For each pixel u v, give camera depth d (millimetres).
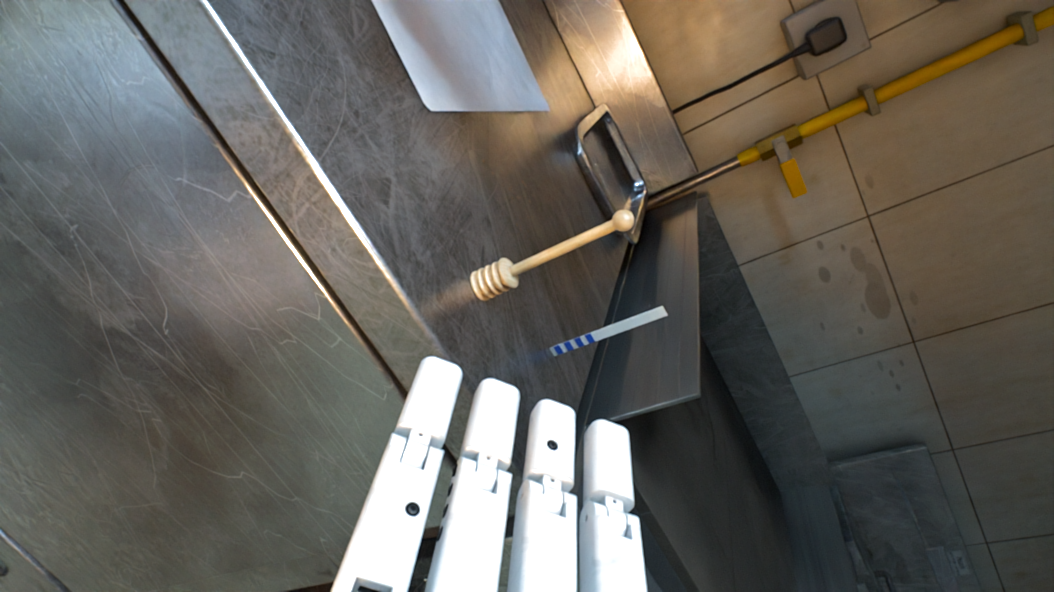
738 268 860
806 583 860
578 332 470
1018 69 731
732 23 790
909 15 734
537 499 145
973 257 849
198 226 303
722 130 859
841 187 852
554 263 480
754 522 771
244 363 345
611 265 625
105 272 340
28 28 273
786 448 989
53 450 456
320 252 287
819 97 804
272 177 273
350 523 395
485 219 397
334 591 109
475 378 315
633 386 457
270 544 436
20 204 332
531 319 403
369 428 343
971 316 890
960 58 713
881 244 875
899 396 984
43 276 357
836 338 965
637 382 459
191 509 442
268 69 260
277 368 340
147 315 348
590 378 509
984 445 985
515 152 495
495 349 345
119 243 325
